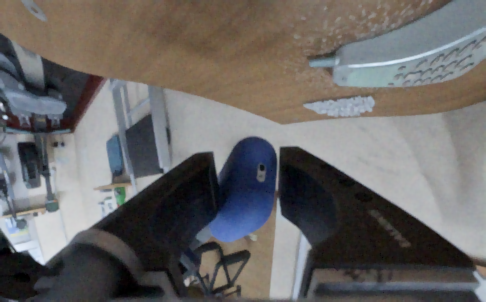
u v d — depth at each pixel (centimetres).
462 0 12.7
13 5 13.3
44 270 5.2
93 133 155.6
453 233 32.2
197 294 96.2
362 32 14.1
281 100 30.9
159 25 13.8
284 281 66.0
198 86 26.2
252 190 8.2
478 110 24.9
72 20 13.5
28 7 13.2
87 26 13.8
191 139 74.7
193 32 14.7
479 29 12.8
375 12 12.8
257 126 54.5
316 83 23.5
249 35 15.1
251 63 19.9
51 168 212.5
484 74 18.6
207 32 14.7
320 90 25.4
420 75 15.6
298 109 34.4
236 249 74.1
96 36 14.5
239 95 29.7
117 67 18.8
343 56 15.6
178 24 13.8
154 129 74.4
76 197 246.7
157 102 69.5
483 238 28.7
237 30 14.5
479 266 29.2
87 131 167.6
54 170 213.9
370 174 40.0
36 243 228.0
